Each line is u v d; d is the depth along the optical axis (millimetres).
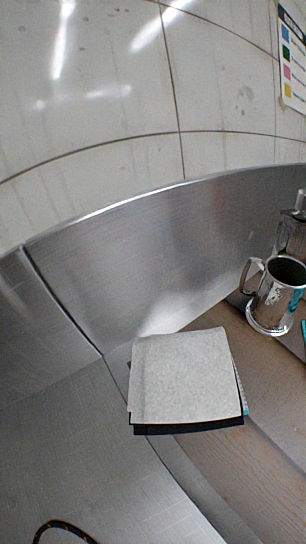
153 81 146
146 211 222
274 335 293
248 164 306
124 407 247
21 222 163
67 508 117
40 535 75
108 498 136
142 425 216
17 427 210
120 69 121
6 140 109
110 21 75
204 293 404
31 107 104
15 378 226
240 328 324
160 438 206
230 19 104
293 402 201
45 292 198
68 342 258
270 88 219
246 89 202
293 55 177
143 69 131
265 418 197
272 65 184
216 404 214
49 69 88
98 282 237
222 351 274
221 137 241
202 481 149
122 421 230
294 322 305
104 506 126
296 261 267
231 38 129
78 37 76
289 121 299
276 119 275
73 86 112
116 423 228
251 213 353
